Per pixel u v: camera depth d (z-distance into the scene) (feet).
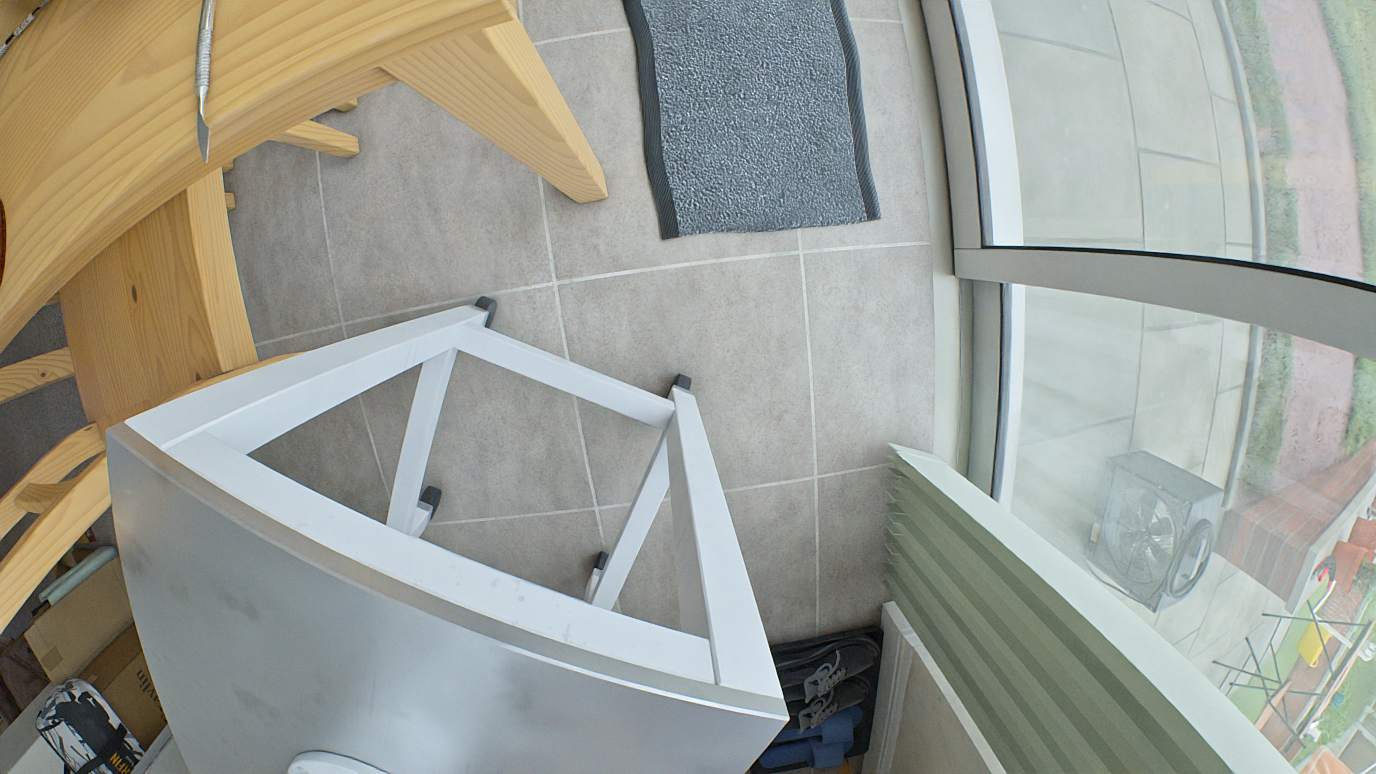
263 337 2.815
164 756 1.945
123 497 0.590
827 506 3.324
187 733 0.768
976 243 2.620
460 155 2.630
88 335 1.325
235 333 1.545
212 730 0.755
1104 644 1.329
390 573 0.710
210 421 0.767
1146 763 0.916
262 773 0.793
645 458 3.165
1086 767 1.251
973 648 2.241
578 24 2.467
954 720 2.515
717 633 0.916
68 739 1.385
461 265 2.798
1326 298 0.654
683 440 1.963
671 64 2.546
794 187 2.765
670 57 2.534
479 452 3.101
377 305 2.823
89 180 0.411
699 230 2.807
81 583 2.542
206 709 0.733
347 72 0.474
